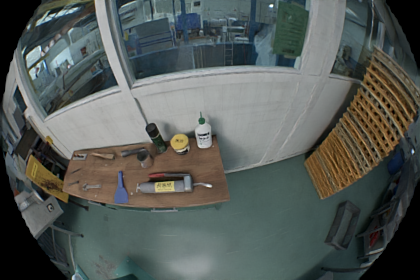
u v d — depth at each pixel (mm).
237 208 1174
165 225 1035
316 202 1067
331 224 799
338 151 874
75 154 694
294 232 888
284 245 808
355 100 625
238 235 968
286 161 1513
